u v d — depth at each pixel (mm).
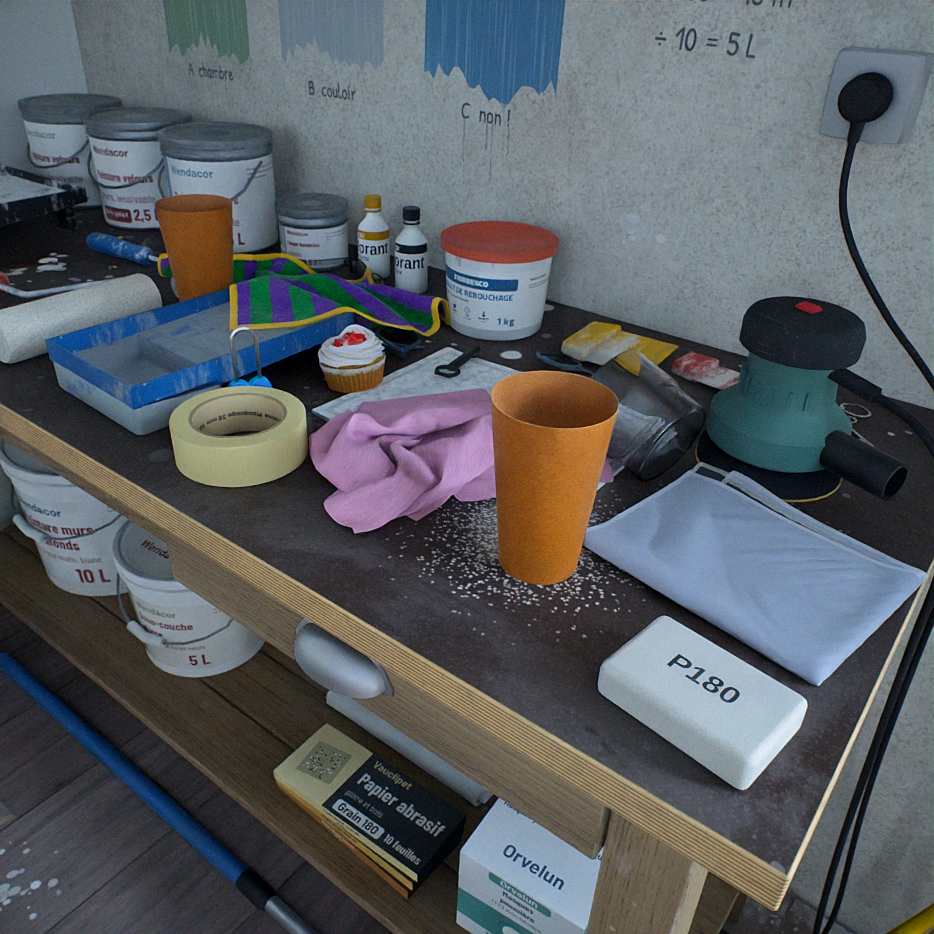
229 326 865
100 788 1340
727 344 947
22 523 1354
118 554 1189
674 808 426
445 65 1027
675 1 833
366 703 643
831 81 738
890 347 840
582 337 920
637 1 856
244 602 702
